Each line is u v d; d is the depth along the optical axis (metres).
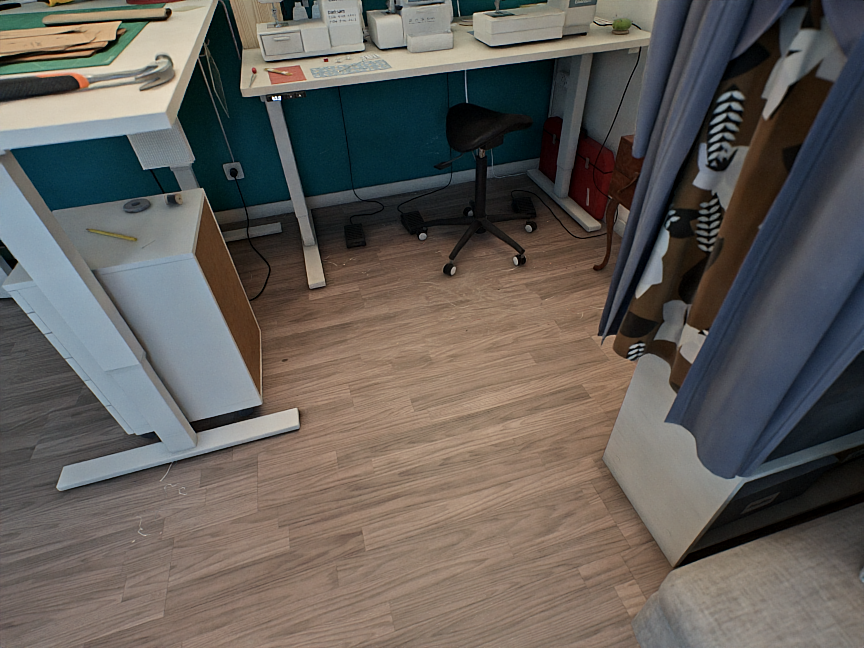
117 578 1.166
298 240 2.330
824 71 0.548
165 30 1.143
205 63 2.027
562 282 1.982
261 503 1.294
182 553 1.203
